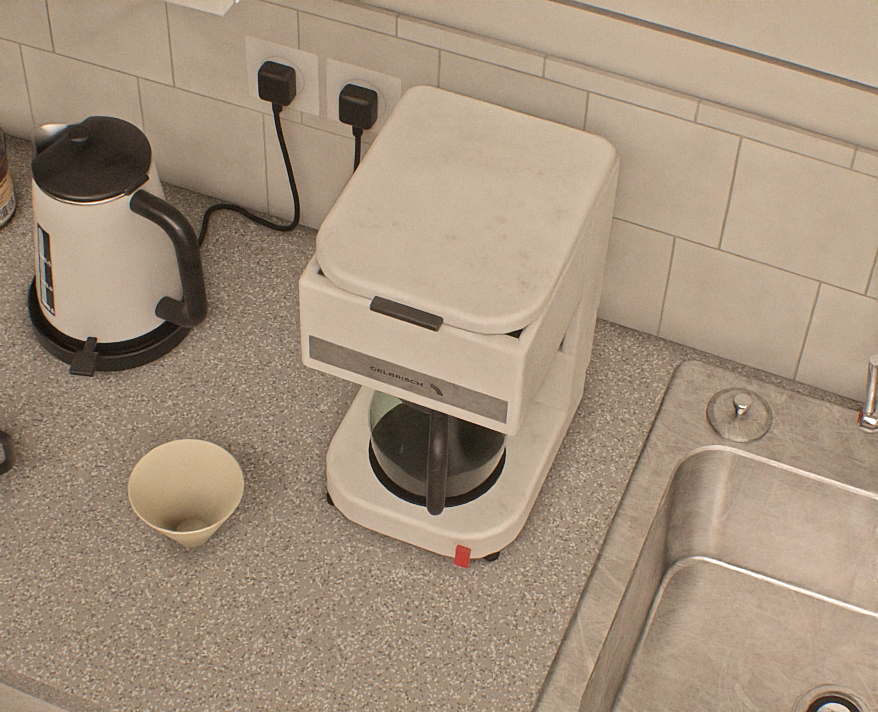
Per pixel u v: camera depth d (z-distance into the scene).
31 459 1.730
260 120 1.847
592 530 1.693
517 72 1.662
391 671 1.589
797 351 1.785
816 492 1.752
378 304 1.417
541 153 1.521
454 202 1.480
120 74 1.879
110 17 1.820
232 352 1.825
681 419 1.780
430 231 1.457
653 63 1.602
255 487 1.716
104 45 1.855
